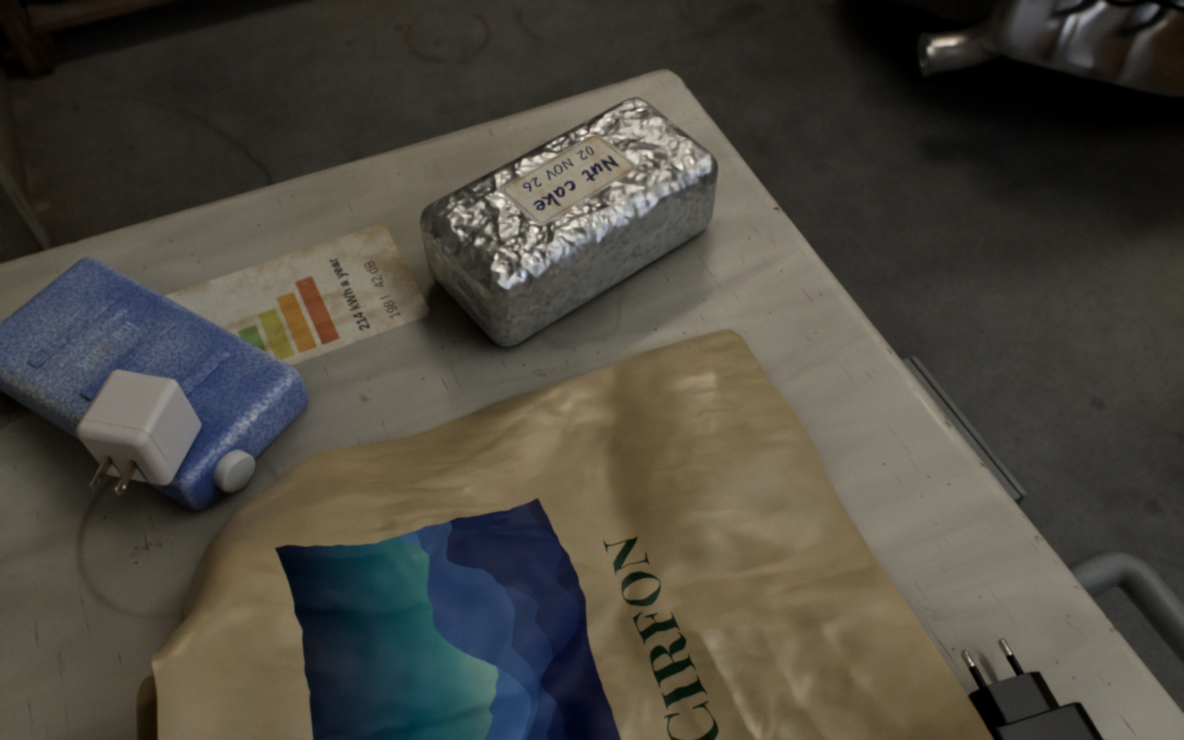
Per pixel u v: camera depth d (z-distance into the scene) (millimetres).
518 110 2044
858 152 1962
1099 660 498
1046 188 1898
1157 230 1834
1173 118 2004
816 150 1967
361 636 455
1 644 508
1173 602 536
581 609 496
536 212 588
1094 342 1692
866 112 2027
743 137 1991
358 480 530
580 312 626
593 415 578
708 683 484
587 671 491
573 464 555
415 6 2241
